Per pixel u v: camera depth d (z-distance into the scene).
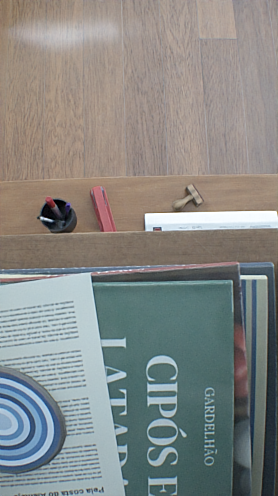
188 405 0.349
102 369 0.350
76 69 2.167
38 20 2.189
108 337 0.353
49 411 0.336
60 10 2.193
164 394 0.349
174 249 0.423
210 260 0.422
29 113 2.151
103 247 0.423
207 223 1.305
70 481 0.344
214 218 1.313
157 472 0.345
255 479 0.368
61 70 2.167
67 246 0.424
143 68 2.165
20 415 0.336
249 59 2.166
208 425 0.347
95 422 0.347
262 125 2.140
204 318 0.354
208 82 2.157
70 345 0.352
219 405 0.348
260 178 1.380
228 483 0.343
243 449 0.356
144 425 0.348
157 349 0.352
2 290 0.355
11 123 2.148
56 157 2.134
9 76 2.167
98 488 0.343
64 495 0.343
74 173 2.127
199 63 2.165
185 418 0.348
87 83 2.161
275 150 2.130
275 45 2.172
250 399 0.373
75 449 0.346
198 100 2.150
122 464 0.345
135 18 2.186
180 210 1.374
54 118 2.148
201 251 0.422
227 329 0.353
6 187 1.383
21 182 1.384
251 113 2.144
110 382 0.350
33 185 1.383
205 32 2.178
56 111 2.151
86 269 0.403
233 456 0.356
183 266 0.371
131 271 0.369
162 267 0.373
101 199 1.330
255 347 0.377
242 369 0.361
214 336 0.352
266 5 2.190
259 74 2.160
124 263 0.422
